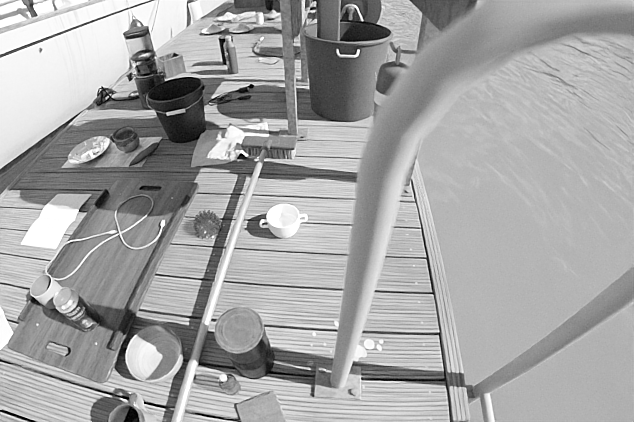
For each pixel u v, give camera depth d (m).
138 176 1.269
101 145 1.446
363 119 1.526
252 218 1.087
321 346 0.778
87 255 0.935
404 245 0.992
